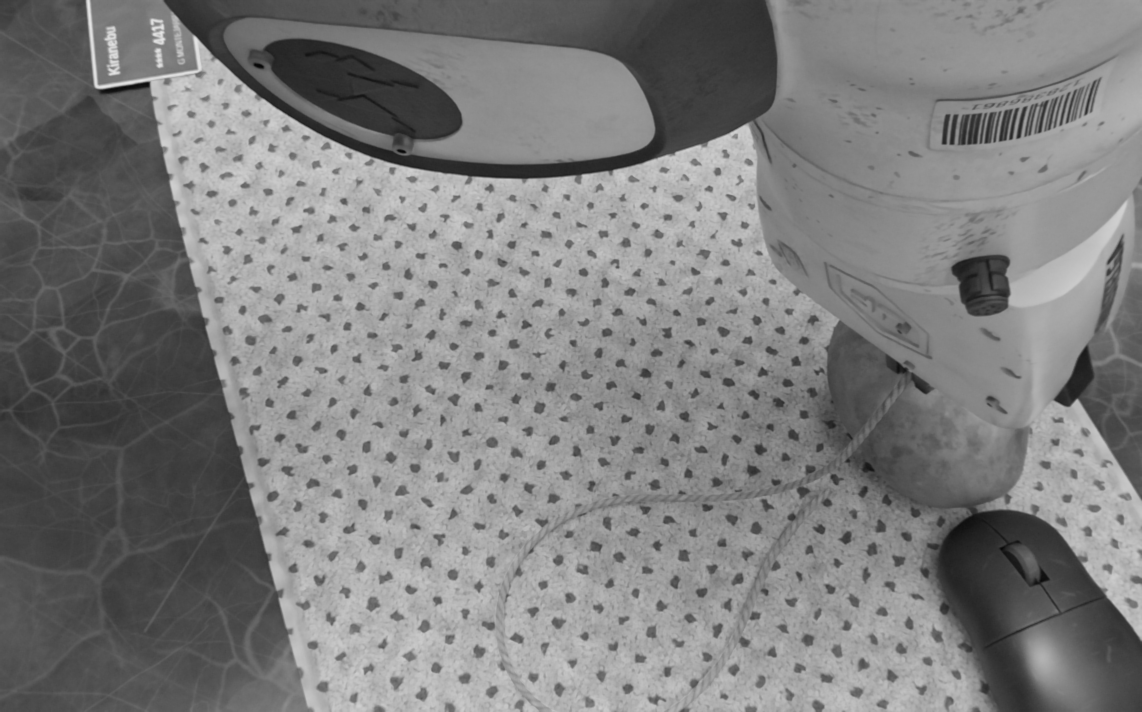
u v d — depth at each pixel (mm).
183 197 578
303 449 516
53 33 630
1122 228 275
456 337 548
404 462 516
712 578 497
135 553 494
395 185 588
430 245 572
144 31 627
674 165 604
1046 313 274
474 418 528
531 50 162
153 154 595
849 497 519
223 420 526
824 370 549
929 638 490
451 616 484
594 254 574
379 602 485
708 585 496
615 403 535
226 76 617
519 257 571
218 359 536
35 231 569
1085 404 553
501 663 475
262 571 493
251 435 518
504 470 516
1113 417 550
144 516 502
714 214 590
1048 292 271
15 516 499
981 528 490
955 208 214
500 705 467
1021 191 209
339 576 489
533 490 512
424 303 556
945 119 190
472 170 205
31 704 462
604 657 479
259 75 194
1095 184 217
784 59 180
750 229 586
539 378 539
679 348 551
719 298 566
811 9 165
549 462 519
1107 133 200
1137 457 540
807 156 219
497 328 551
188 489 509
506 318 554
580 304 560
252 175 587
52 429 519
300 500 505
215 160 590
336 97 192
